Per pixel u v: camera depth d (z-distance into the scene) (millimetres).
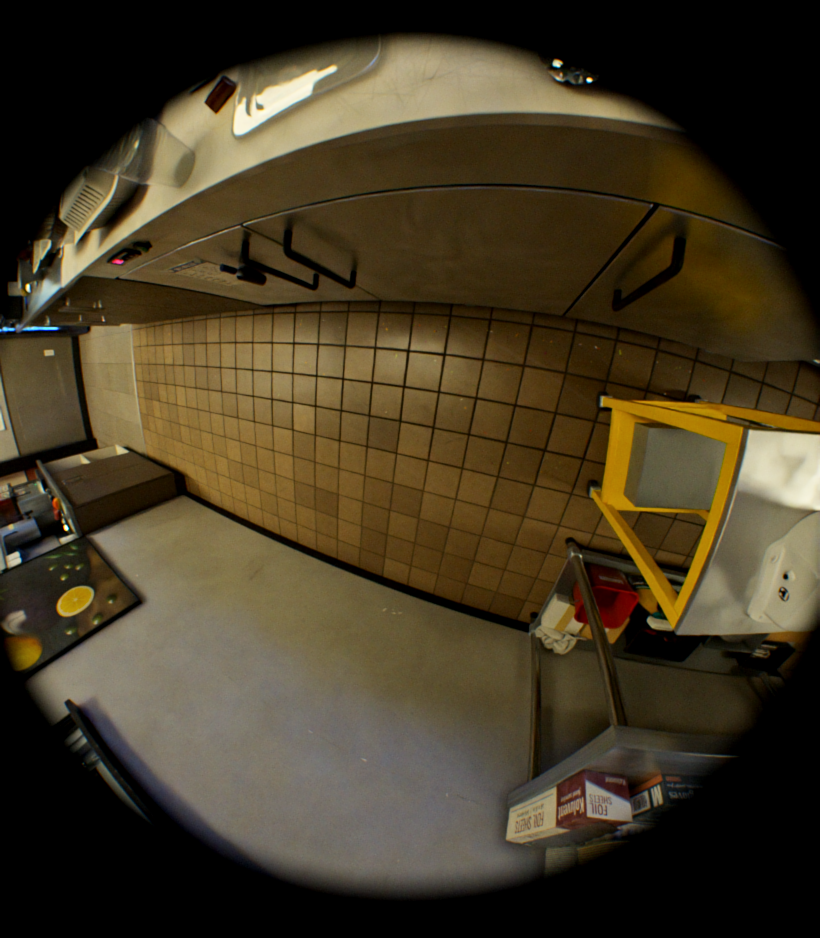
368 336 1133
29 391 1989
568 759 424
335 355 1215
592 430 941
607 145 139
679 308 413
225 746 617
